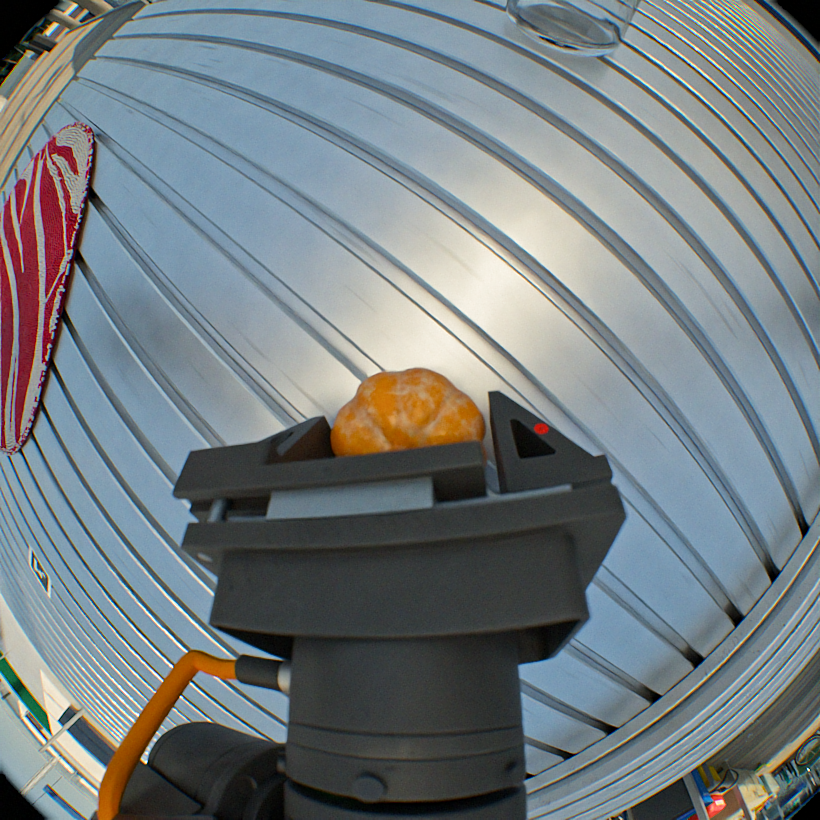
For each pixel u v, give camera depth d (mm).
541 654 100
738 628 158
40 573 230
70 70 833
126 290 176
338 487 87
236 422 177
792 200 125
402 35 142
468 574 68
